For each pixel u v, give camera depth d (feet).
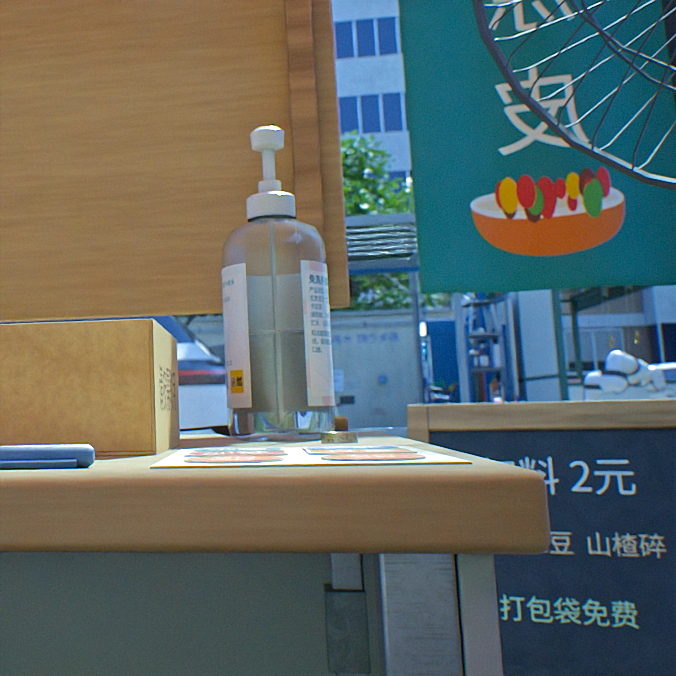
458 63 4.340
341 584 2.496
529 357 30.319
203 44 2.722
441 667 1.012
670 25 4.336
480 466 1.051
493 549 0.964
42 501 1.054
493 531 0.964
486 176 4.280
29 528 1.052
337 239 2.571
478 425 5.948
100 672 2.662
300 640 2.576
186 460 1.212
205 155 2.673
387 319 44.631
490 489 0.970
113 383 1.532
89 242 2.700
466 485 0.975
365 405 44.252
